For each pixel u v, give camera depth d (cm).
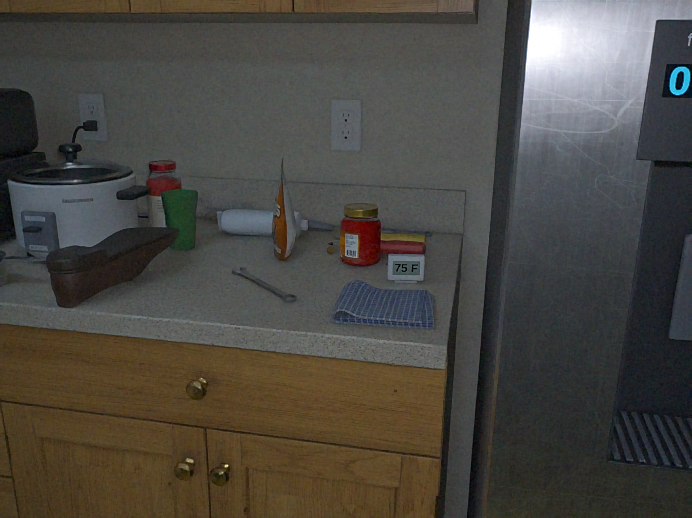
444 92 141.8
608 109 53.3
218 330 97.2
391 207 149.5
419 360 91.8
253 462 107.1
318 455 104.1
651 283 66.4
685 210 63.7
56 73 159.2
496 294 75.5
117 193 124.3
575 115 54.0
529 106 54.5
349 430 101.5
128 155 161.6
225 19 133.0
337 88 146.2
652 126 52.7
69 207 119.5
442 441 100.9
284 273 119.9
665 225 64.5
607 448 61.8
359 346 93.1
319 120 149.2
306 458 104.7
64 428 113.3
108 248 109.4
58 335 107.8
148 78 154.7
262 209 156.2
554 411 61.9
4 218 136.4
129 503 115.3
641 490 62.4
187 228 131.8
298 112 149.6
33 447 116.0
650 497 62.4
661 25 50.5
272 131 152.2
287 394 102.0
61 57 157.7
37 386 111.8
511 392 62.2
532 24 52.6
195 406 106.2
